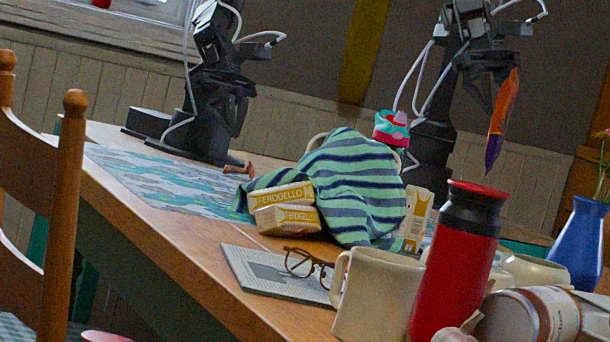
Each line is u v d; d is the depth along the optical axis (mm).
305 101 4144
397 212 2488
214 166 3155
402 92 4241
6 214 3938
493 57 2933
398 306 1717
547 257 2444
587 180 4395
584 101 4449
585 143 4475
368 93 4206
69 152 1634
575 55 4402
